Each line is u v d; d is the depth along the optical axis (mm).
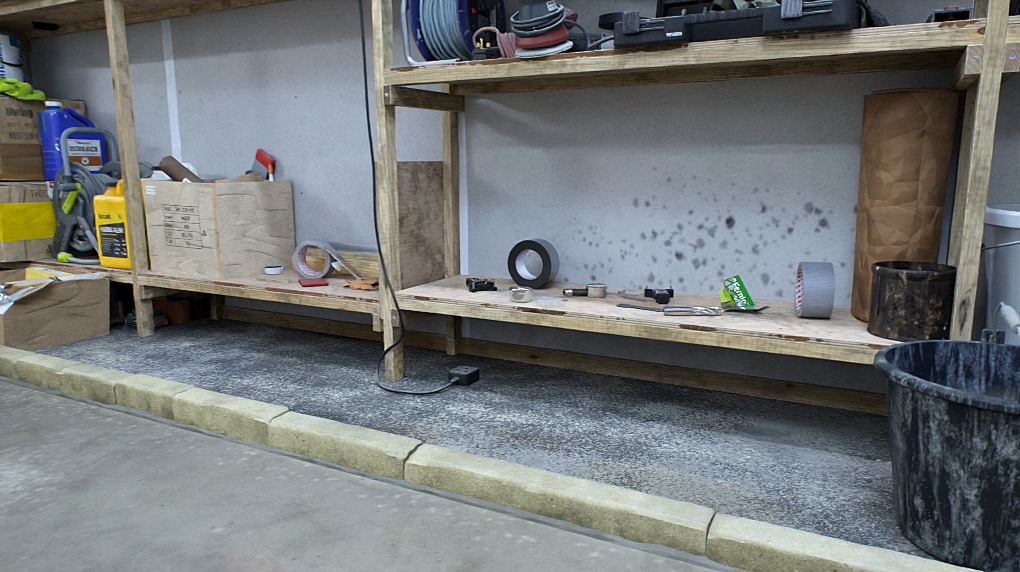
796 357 1626
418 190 1864
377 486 1274
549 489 1136
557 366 1912
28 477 1317
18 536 1110
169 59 2471
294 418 1428
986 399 871
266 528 1130
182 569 1018
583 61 1422
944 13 1143
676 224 1710
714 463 1304
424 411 1582
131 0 2278
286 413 1461
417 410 1589
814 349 1299
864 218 1403
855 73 1478
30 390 1820
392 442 1304
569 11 1566
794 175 1566
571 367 1892
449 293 1740
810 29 1194
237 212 2098
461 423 1509
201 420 1525
